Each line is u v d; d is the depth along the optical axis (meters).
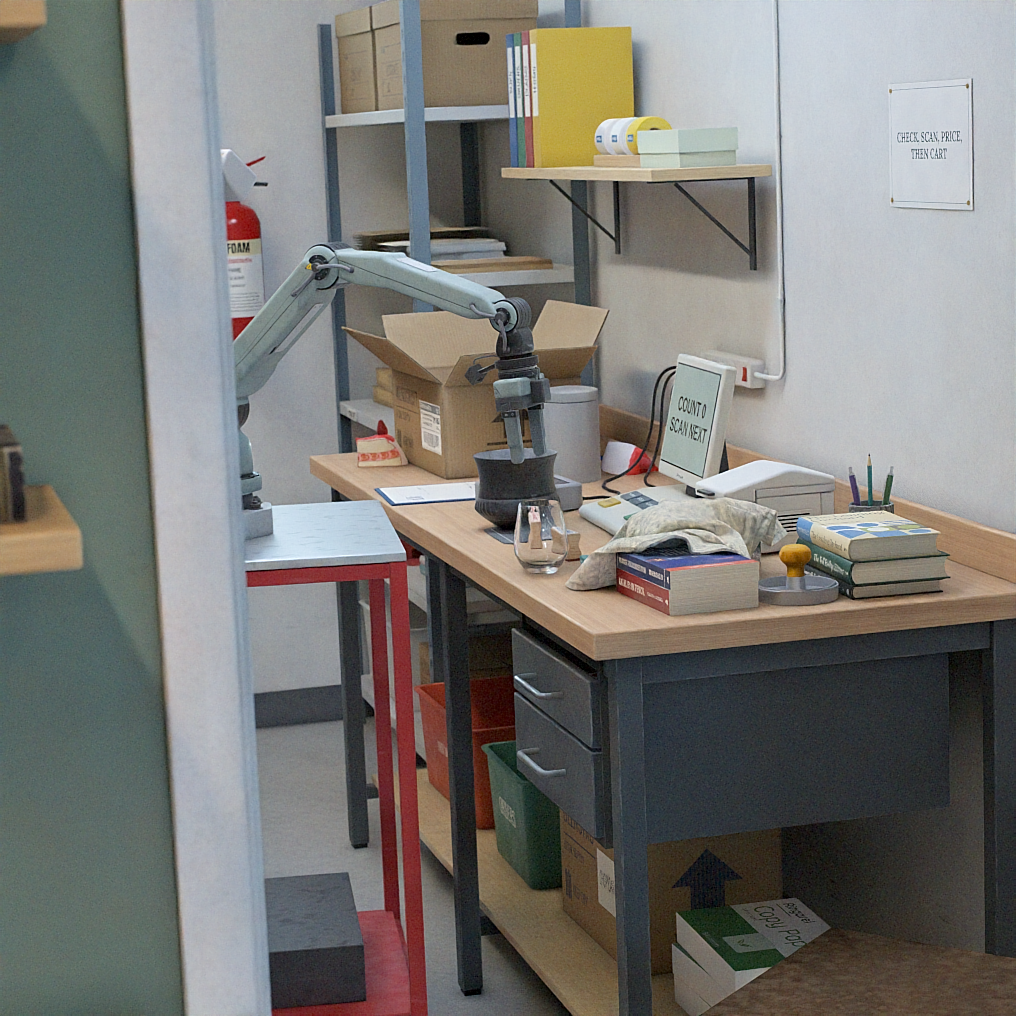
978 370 3.682
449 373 5.235
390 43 5.649
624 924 3.419
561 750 3.618
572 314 5.094
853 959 3.293
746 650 3.422
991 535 3.604
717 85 4.669
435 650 5.529
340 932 4.073
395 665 3.858
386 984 4.100
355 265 3.829
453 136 6.475
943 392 3.806
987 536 3.618
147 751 1.663
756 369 4.538
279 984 3.998
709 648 3.363
